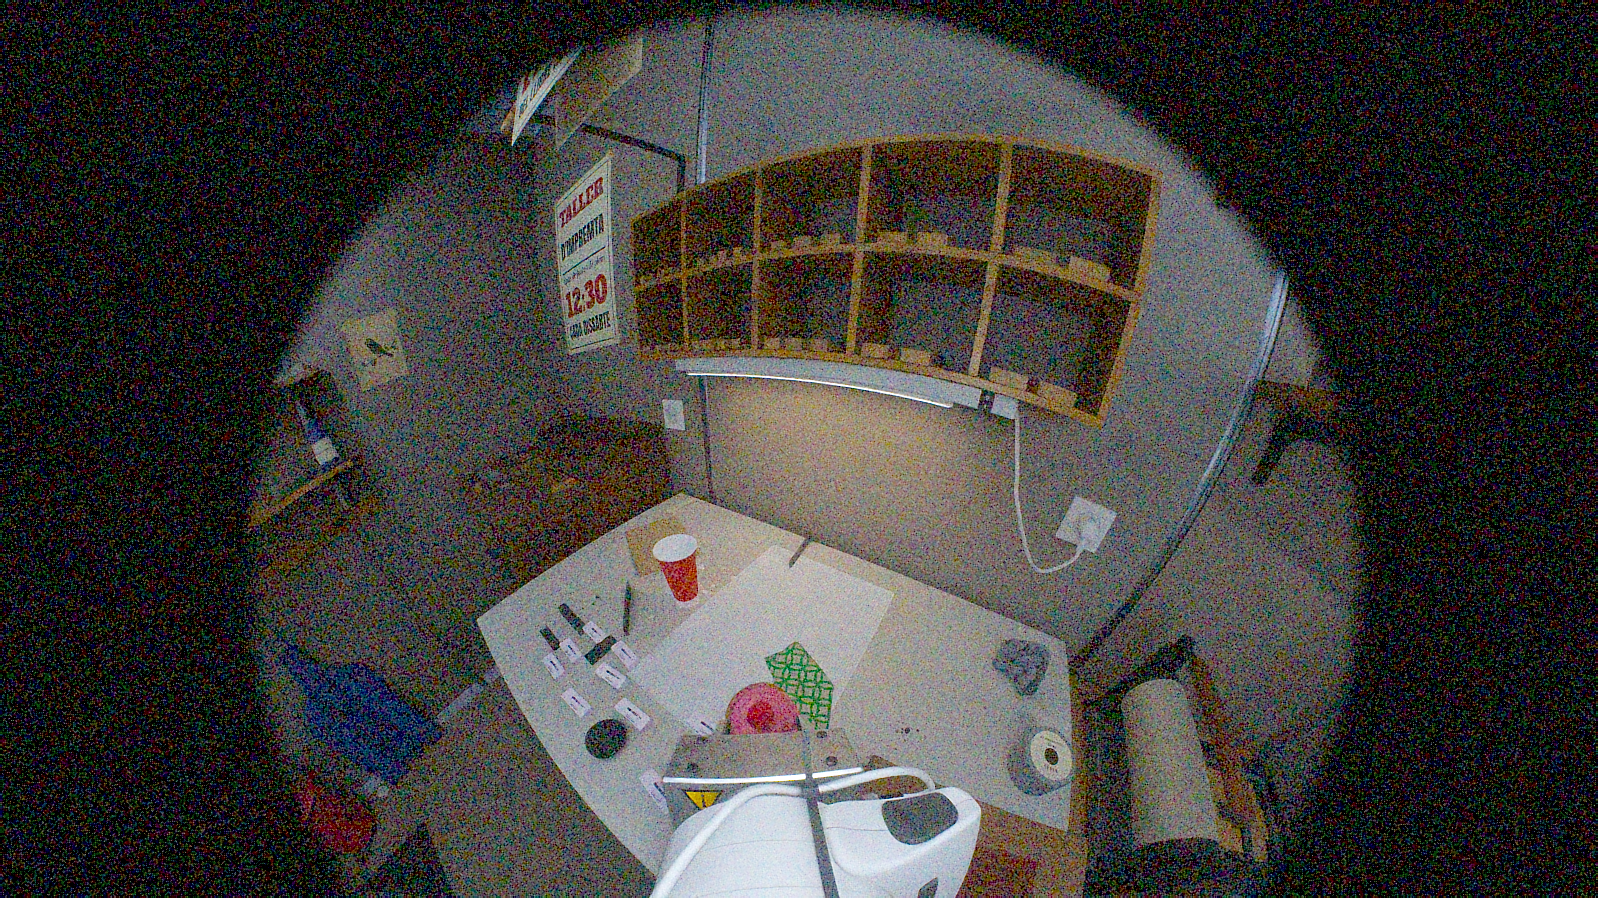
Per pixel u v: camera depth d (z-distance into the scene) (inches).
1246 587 9.91
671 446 33.57
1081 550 16.16
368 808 16.58
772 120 9.60
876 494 24.18
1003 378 10.85
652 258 16.36
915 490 22.27
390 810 19.30
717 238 14.75
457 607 36.41
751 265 13.39
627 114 10.27
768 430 25.97
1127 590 16.32
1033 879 6.89
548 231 22.52
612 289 24.41
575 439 34.05
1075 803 13.32
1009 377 10.68
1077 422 13.78
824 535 29.24
